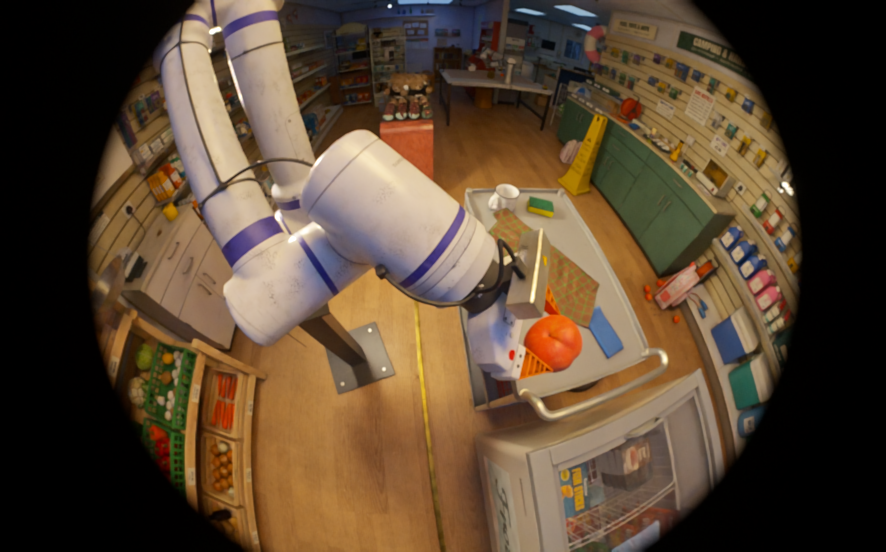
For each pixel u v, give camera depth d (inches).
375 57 137.09
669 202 57.04
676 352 50.02
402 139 63.75
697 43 33.01
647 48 57.80
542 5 106.69
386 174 6.95
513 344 8.90
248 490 23.21
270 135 14.82
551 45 191.27
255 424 37.71
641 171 68.32
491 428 42.83
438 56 198.37
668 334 54.14
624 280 67.36
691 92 47.33
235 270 8.42
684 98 51.82
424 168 72.62
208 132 6.85
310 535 22.95
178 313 30.66
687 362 47.29
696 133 52.34
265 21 8.67
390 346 54.24
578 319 23.78
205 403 31.00
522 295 7.25
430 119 62.87
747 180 35.39
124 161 17.95
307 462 34.82
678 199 53.89
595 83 92.70
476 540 26.05
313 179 6.37
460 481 35.38
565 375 20.20
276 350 50.62
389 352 53.29
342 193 6.59
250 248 8.37
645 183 67.54
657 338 53.75
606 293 26.10
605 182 90.16
